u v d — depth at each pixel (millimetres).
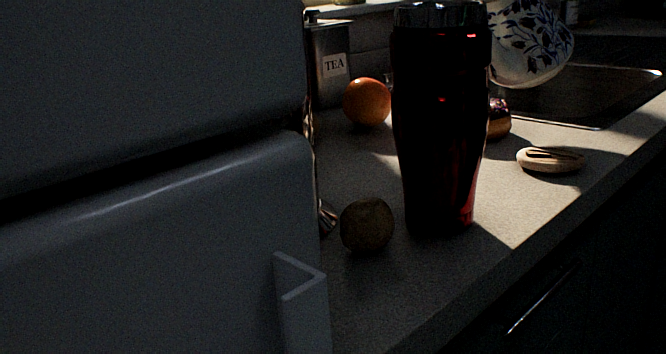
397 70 443
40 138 164
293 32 226
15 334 170
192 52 194
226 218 221
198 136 207
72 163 173
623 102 861
